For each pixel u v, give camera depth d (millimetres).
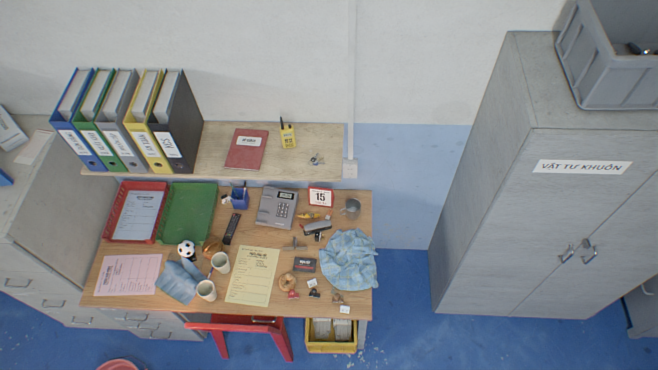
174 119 1656
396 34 1568
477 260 2045
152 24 1590
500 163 1556
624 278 2125
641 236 1766
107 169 1870
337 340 2670
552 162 1394
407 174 2291
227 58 1704
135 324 2445
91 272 2223
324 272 2161
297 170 1847
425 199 2487
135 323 2427
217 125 1996
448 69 1689
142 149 1727
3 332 2827
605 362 2607
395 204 2551
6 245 1760
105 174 1881
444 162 2187
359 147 2124
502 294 2395
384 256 3018
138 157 1780
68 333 2809
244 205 2350
